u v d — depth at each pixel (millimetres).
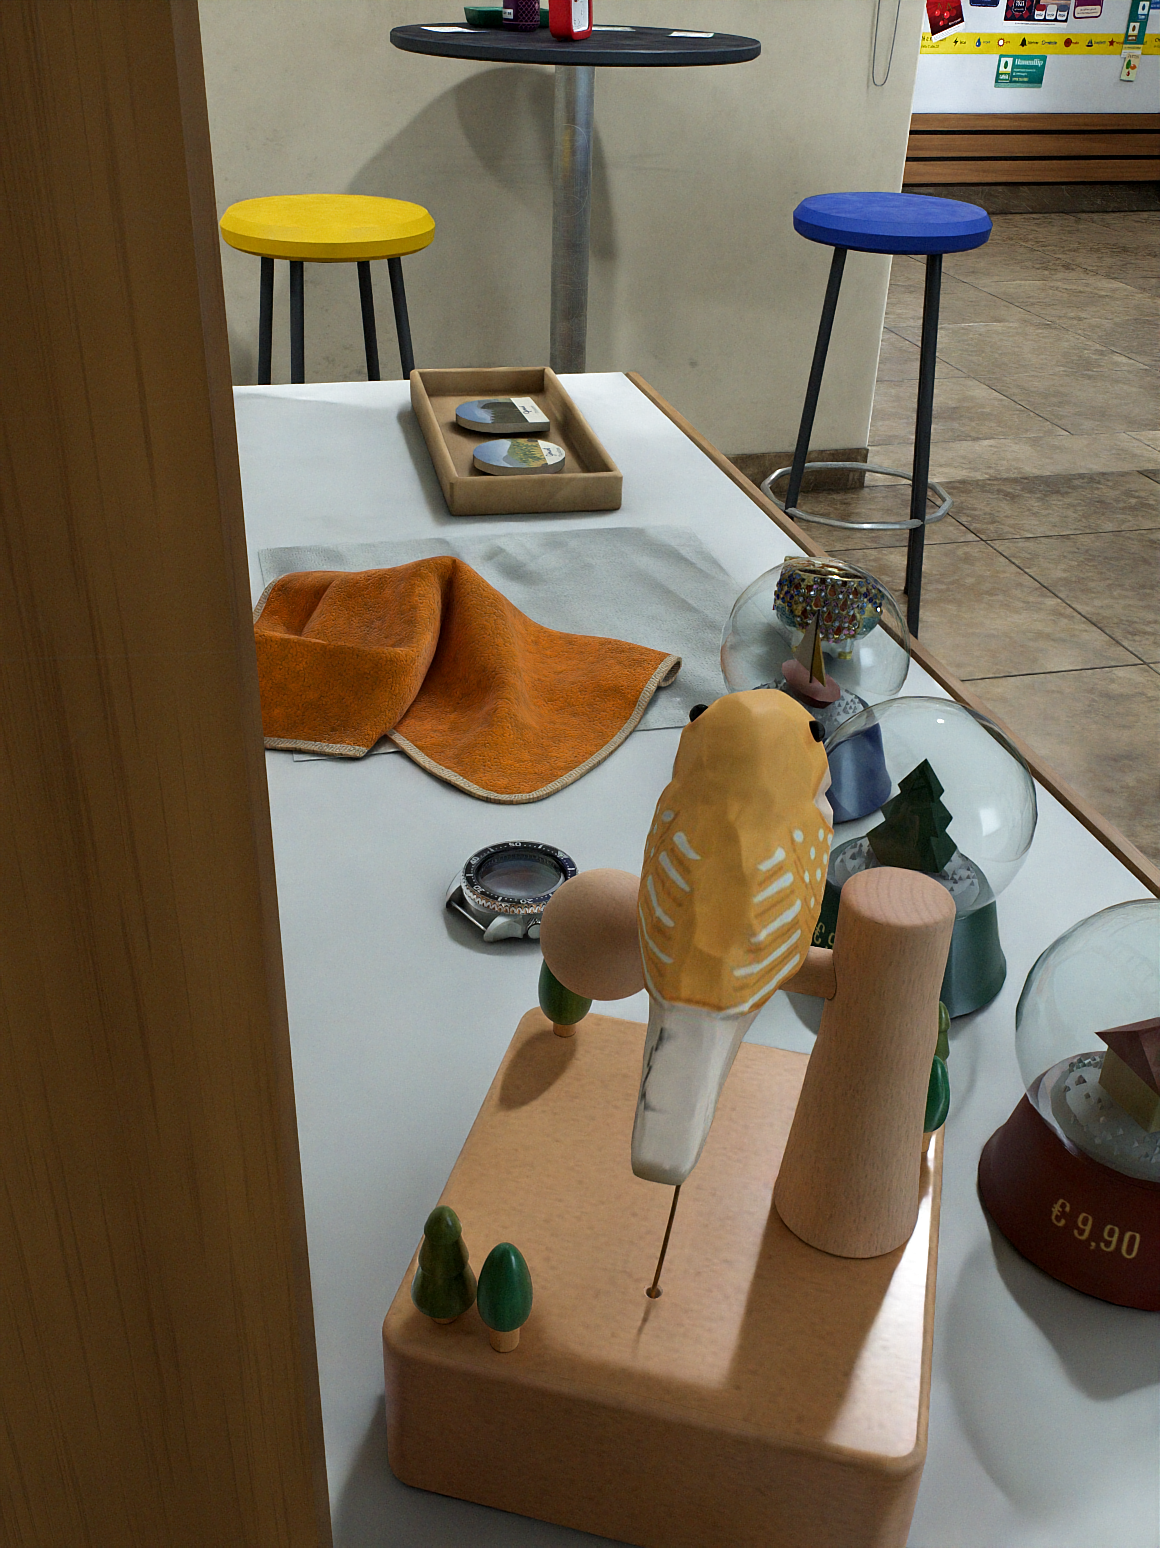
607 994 304
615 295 3159
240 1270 173
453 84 2878
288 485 870
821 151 3116
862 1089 301
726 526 833
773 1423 283
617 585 750
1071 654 2740
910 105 3115
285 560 767
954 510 3406
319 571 698
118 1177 161
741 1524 294
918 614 2707
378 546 788
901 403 4167
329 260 2202
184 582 130
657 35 2605
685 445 960
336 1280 365
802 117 3072
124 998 150
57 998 148
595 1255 317
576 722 616
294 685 605
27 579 126
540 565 772
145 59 109
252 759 141
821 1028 308
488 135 2939
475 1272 312
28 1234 162
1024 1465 327
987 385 4360
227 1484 191
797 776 274
